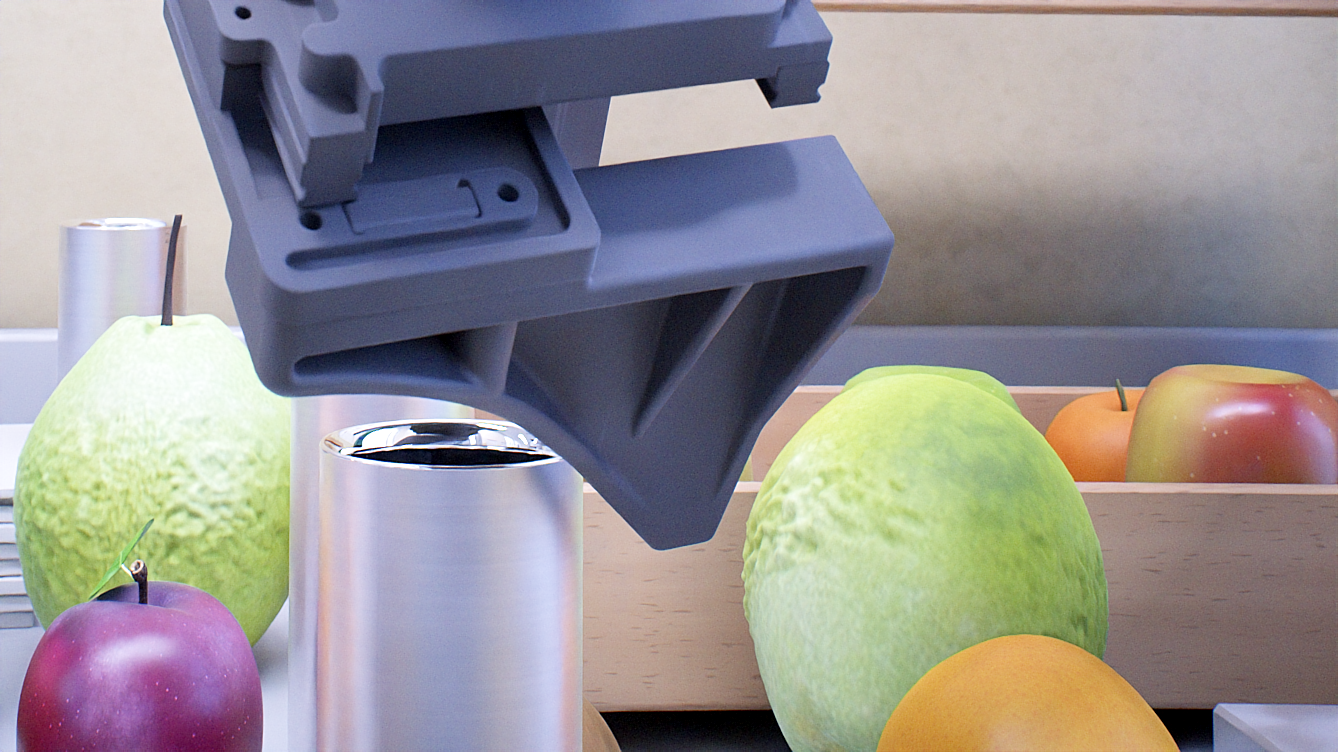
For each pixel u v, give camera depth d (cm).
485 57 32.1
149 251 84.2
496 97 32.6
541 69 32.6
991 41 101.3
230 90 32.5
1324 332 100.8
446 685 38.8
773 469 59.9
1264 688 65.7
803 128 100.4
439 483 38.8
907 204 100.8
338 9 31.9
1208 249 102.2
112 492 68.1
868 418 58.2
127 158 97.3
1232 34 102.4
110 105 97.3
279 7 32.6
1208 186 102.2
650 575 63.9
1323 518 65.9
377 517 39.2
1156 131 102.0
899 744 45.8
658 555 63.9
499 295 32.0
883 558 55.8
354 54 31.3
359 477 39.4
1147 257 101.9
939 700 45.4
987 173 101.2
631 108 99.6
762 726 67.0
